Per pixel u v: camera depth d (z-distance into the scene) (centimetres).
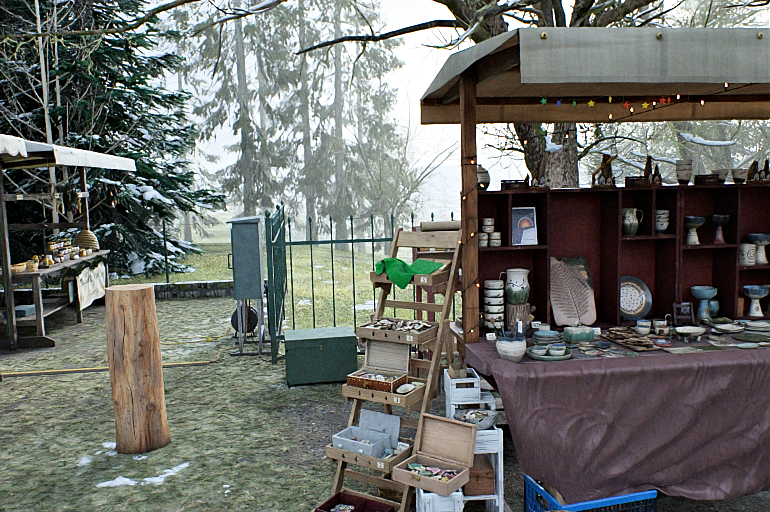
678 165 354.1
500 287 342.0
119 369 403.7
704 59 227.2
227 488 358.2
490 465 293.4
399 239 361.5
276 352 605.9
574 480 288.5
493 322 293.6
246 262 629.7
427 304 338.6
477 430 284.7
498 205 353.8
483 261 360.5
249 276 631.5
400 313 810.4
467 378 296.9
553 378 284.6
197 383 552.5
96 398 520.7
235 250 627.2
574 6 718.2
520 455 287.3
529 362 290.4
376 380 313.0
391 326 331.2
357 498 314.4
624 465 291.3
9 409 499.8
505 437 418.8
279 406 489.8
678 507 324.3
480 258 360.1
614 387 289.0
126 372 403.0
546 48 220.0
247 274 631.1
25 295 964.0
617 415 289.6
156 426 415.0
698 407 293.6
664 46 225.3
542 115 408.7
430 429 290.4
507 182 337.7
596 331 341.8
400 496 336.3
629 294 367.2
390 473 355.2
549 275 343.5
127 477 375.4
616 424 290.4
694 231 357.1
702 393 293.8
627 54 223.5
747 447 299.0
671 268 356.2
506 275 363.0
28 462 400.2
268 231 593.3
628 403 290.2
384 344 332.3
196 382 554.4
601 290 367.8
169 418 470.5
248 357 633.9
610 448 290.2
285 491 352.8
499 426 398.5
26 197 725.6
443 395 504.8
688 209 372.0
